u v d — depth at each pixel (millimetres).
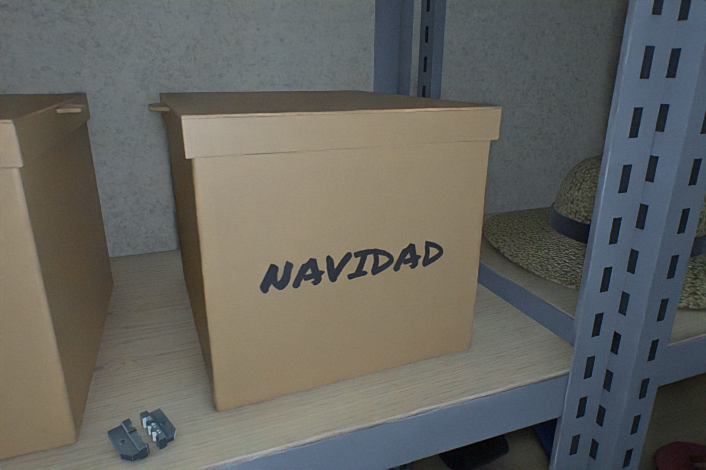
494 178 793
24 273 267
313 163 308
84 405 336
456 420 353
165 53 568
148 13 550
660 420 990
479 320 461
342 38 636
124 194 598
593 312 368
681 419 993
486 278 591
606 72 810
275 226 310
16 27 511
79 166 412
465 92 726
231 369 328
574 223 608
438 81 699
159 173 605
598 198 381
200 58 583
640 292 393
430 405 344
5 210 254
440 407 346
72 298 336
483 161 360
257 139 286
